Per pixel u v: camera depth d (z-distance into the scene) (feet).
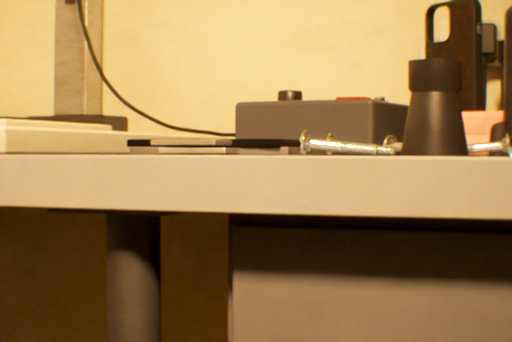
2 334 4.629
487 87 3.807
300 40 4.075
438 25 3.870
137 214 2.118
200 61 4.235
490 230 2.007
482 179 1.842
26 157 2.197
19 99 4.566
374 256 2.063
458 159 1.858
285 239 2.132
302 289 2.121
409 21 3.911
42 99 4.520
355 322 2.080
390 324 2.054
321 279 2.105
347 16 4.002
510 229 2.016
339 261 2.091
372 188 1.919
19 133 2.397
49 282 4.526
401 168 1.897
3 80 4.597
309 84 4.065
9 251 4.602
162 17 4.295
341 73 4.016
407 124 2.185
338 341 2.094
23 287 4.578
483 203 1.843
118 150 2.899
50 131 2.536
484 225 2.035
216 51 4.208
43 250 4.533
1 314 4.627
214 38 4.210
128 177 2.105
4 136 2.339
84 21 3.622
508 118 2.501
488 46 3.618
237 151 2.224
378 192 1.914
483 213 1.843
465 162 1.853
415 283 2.033
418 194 1.887
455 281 2.004
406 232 2.039
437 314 2.018
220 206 2.032
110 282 2.249
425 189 1.882
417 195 1.887
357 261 2.077
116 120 4.045
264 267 2.150
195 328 4.267
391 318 2.053
